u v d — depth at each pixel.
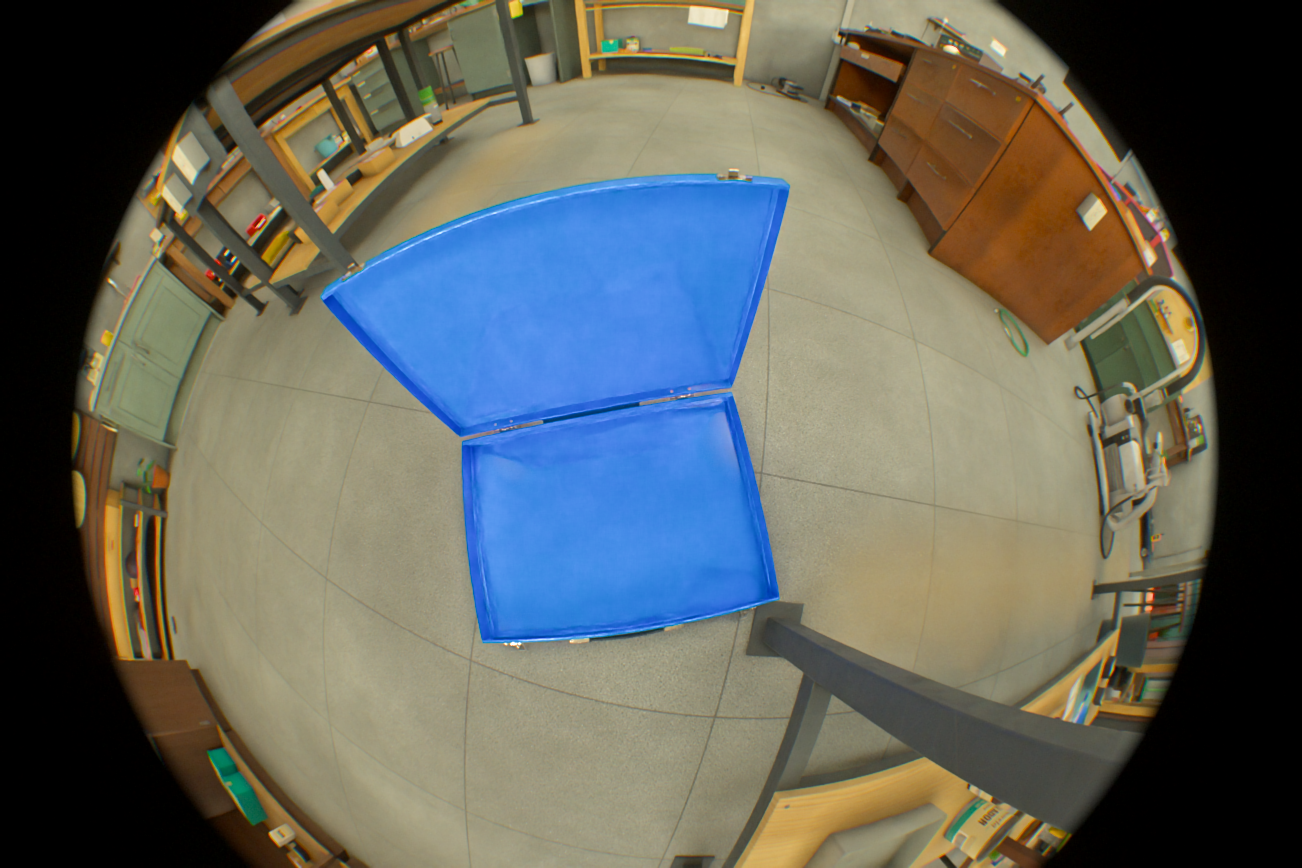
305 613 0.404
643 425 0.510
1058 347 0.649
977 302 0.646
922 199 0.684
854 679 0.197
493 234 0.216
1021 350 0.595
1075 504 0.445
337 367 0.568
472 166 0.817
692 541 0.462
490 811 0.314
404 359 0.314
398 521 0.471
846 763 0.341
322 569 0.437
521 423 0.475
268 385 0.572
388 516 0.473
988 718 0.065
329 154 1.051
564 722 0.387
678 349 0.411
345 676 0.375
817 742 0.363
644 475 0.489
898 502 0.477
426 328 0.285
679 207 0.227
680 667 0.416
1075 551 0.399
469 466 0.489
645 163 0.757
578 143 0.823
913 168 0.616
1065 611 0.347
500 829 0.298
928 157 0.512
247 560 0.419
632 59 1.289
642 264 0.281
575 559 0.457
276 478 0.488
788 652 0.330
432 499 0.483
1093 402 0.580
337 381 0.556
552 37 1.028
